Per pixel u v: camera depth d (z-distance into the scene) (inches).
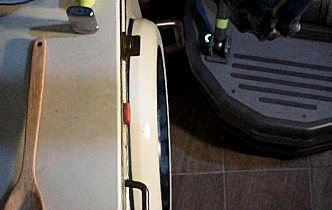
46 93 43.34
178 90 78.09
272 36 25.28
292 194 74.35
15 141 42.68
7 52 44.19
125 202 45.65
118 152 42.15
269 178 74.91
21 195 41.32
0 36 44.50
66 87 43.37
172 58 79.04
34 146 41.97
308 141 67.60
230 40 68.39
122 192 41.83
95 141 42.38
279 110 66.56
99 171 41.89
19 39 44.37
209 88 67.77
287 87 67.09
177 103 77.65
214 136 76.45
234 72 67.79
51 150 42.40
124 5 50.04
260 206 74.23
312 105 66.44
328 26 66.78
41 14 44.72
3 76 43.80
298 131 66.14
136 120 49.98
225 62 67.85
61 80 43.50
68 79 43.49
